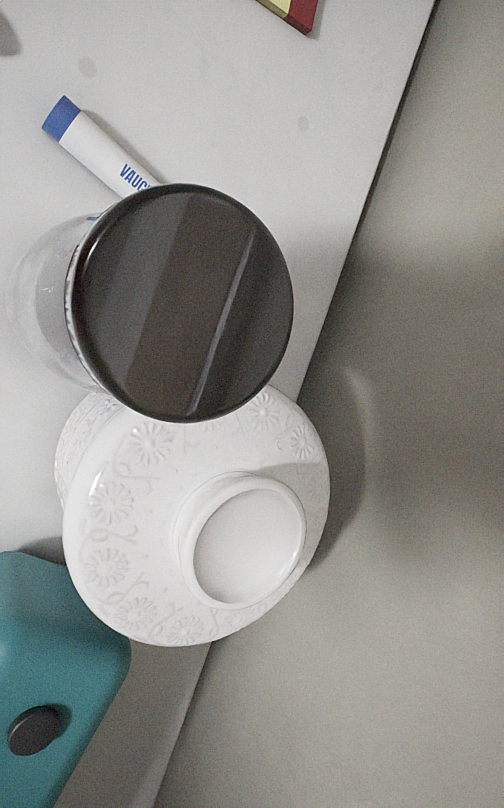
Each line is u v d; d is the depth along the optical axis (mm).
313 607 254
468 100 262
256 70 247
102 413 196
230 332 101
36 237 212
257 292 102
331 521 261
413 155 288
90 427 195
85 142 200
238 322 101
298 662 252
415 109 298
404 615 209
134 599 169
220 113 242
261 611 202
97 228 84
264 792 246
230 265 98
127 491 160
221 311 99
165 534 168
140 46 218
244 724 272
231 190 253
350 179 290
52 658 174
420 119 291
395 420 244
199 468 170
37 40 198
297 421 192
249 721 270
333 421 282
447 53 288
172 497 167
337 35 267
